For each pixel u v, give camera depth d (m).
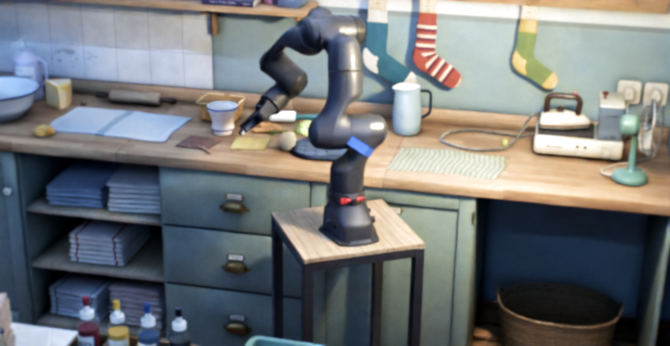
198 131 4.082
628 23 3.941
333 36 3.285
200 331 4.068
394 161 3.803
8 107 4.075
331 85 3.272
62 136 4.001
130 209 4.029
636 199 3.511
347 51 3.243
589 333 3.899
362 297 3.866
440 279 3.770
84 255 4.151
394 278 3.809
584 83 4.059
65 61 4.501
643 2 3.884
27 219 4.092
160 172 3.854
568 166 3.791
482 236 4.190
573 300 4.193
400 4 4.104
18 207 4.043
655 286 3.701
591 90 4.063
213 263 3.944
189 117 4.240
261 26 4.262
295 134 4.068
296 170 3.716
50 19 4.445
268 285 3.927
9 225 4.082
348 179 3.326
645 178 3.636
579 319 4.200
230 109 3.988
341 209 3.342
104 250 4.135
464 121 4.195
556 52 4.039
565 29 4.000
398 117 4.050
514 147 3.971
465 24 4.077
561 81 4.076
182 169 3.829
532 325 3.932
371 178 3.664
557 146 3.857
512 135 4.077
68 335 2.775
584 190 3.578
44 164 4.186
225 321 4.026
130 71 4.451
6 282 4.195
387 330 3.893
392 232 3.414
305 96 4.330
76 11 4.405
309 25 3.282
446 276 3.760
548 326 3.908
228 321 4.023
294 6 4.049
